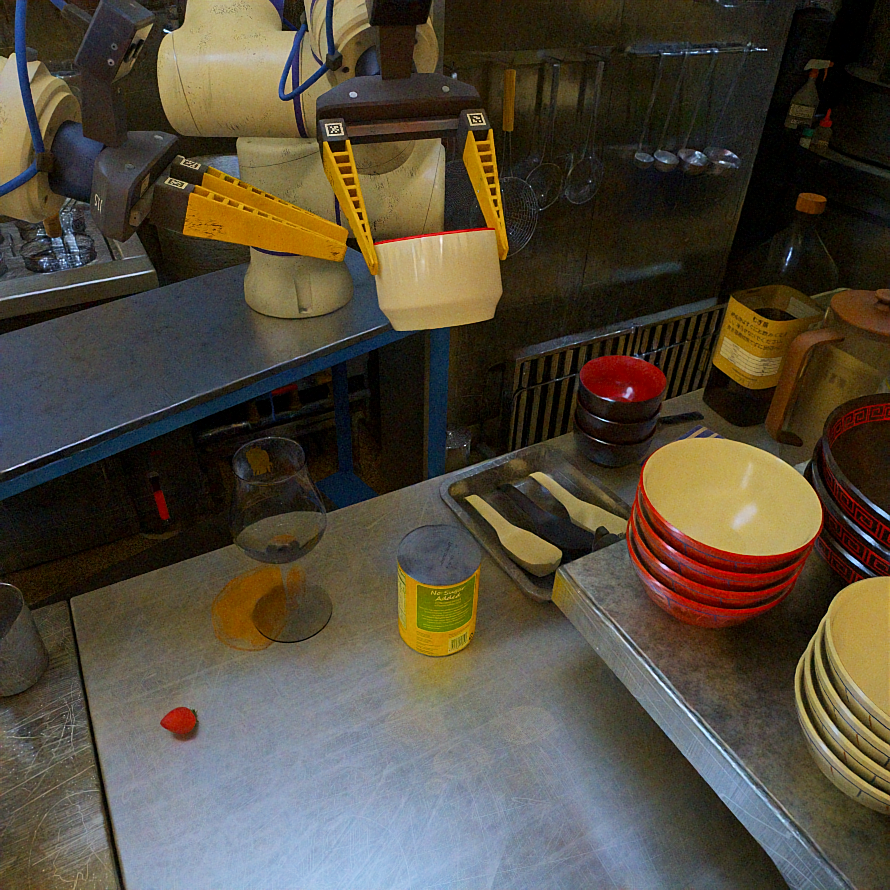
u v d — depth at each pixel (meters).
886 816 0.428
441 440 1.507
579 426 0.928
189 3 0.700
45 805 0.547
